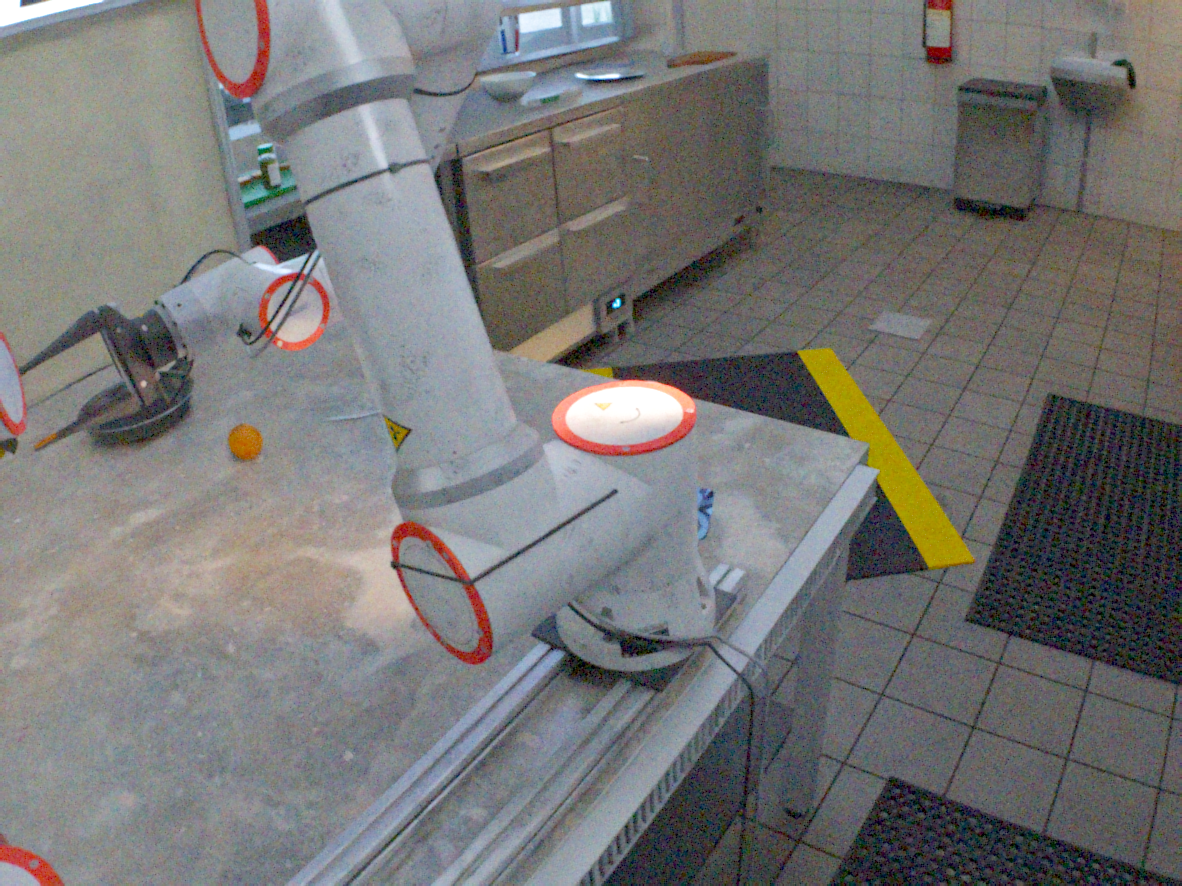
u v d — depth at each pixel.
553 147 2.599
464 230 2.414
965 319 3.232
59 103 1.323
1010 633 1.790
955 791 1.466
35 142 1.308
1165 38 3.691
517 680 0.764
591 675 0.802
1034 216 4.345
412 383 0.578
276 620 0.895
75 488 1.160
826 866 1.371
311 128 0.534
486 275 2.498
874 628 1.864
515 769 0.712
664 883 1.138
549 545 0.619
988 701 1.641
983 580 1.941
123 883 0.610
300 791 0.698
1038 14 4.047
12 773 0.706
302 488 1.118
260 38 0.495
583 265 2.877
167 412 1.256
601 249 2.940
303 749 0.740
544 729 0.749
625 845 0.677
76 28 1.308
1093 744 1.501
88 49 1.339
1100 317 3.186
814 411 2.686
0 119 1.242
